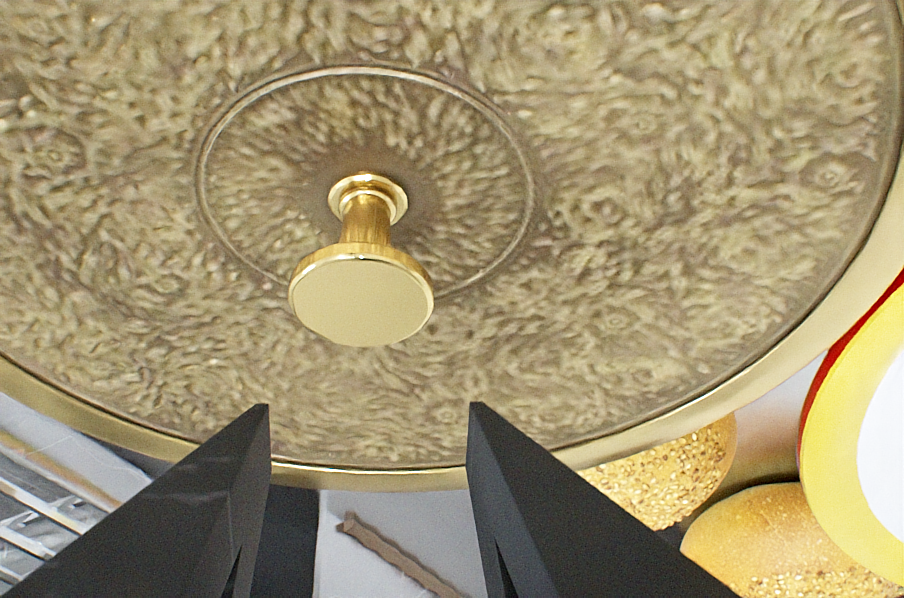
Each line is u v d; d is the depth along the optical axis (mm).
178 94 185
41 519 353
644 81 183
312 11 173
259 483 136
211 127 190
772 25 175
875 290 222
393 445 266
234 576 125
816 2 171
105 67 180
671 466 300
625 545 110
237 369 243
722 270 219
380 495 376
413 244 213
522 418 257
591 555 109
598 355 239
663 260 216
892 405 273
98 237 211
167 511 114
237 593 126
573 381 246
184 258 215
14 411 320
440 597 427
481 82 183
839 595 357
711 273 219
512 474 124
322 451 268
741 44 177
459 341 235
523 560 116
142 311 228
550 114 188
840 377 243
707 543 365
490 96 186
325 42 177
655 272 219
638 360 240
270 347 237
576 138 193
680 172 199
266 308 227
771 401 335
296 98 185
